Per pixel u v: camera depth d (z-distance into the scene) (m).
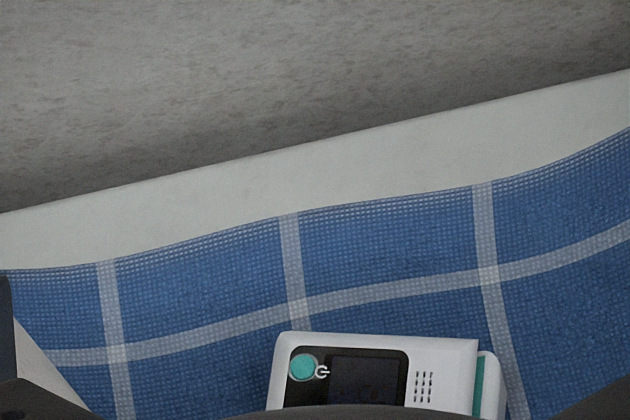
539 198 0.533
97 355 0.536
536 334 0.514
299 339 0.491
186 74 0.555
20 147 0.576
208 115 0.577
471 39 0.562
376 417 0.118
